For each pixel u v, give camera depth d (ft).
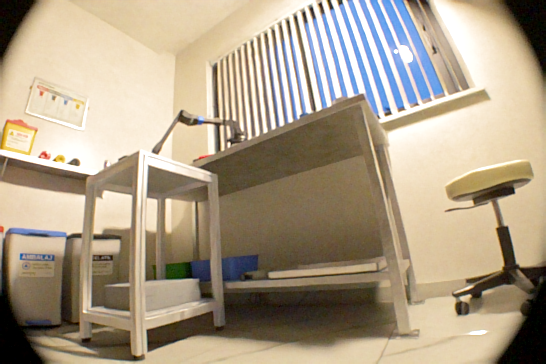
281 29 7.963
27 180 5.172
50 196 5.542
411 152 4.729
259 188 6.577
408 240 4.465
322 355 2.436
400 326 2.613
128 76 8.251
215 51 8.887
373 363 2.068
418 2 5.243
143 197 3.237
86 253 3.658
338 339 2.847
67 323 4.523
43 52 5.949
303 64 6.962
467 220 3.997
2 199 4.612
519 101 3.795
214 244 4.201
